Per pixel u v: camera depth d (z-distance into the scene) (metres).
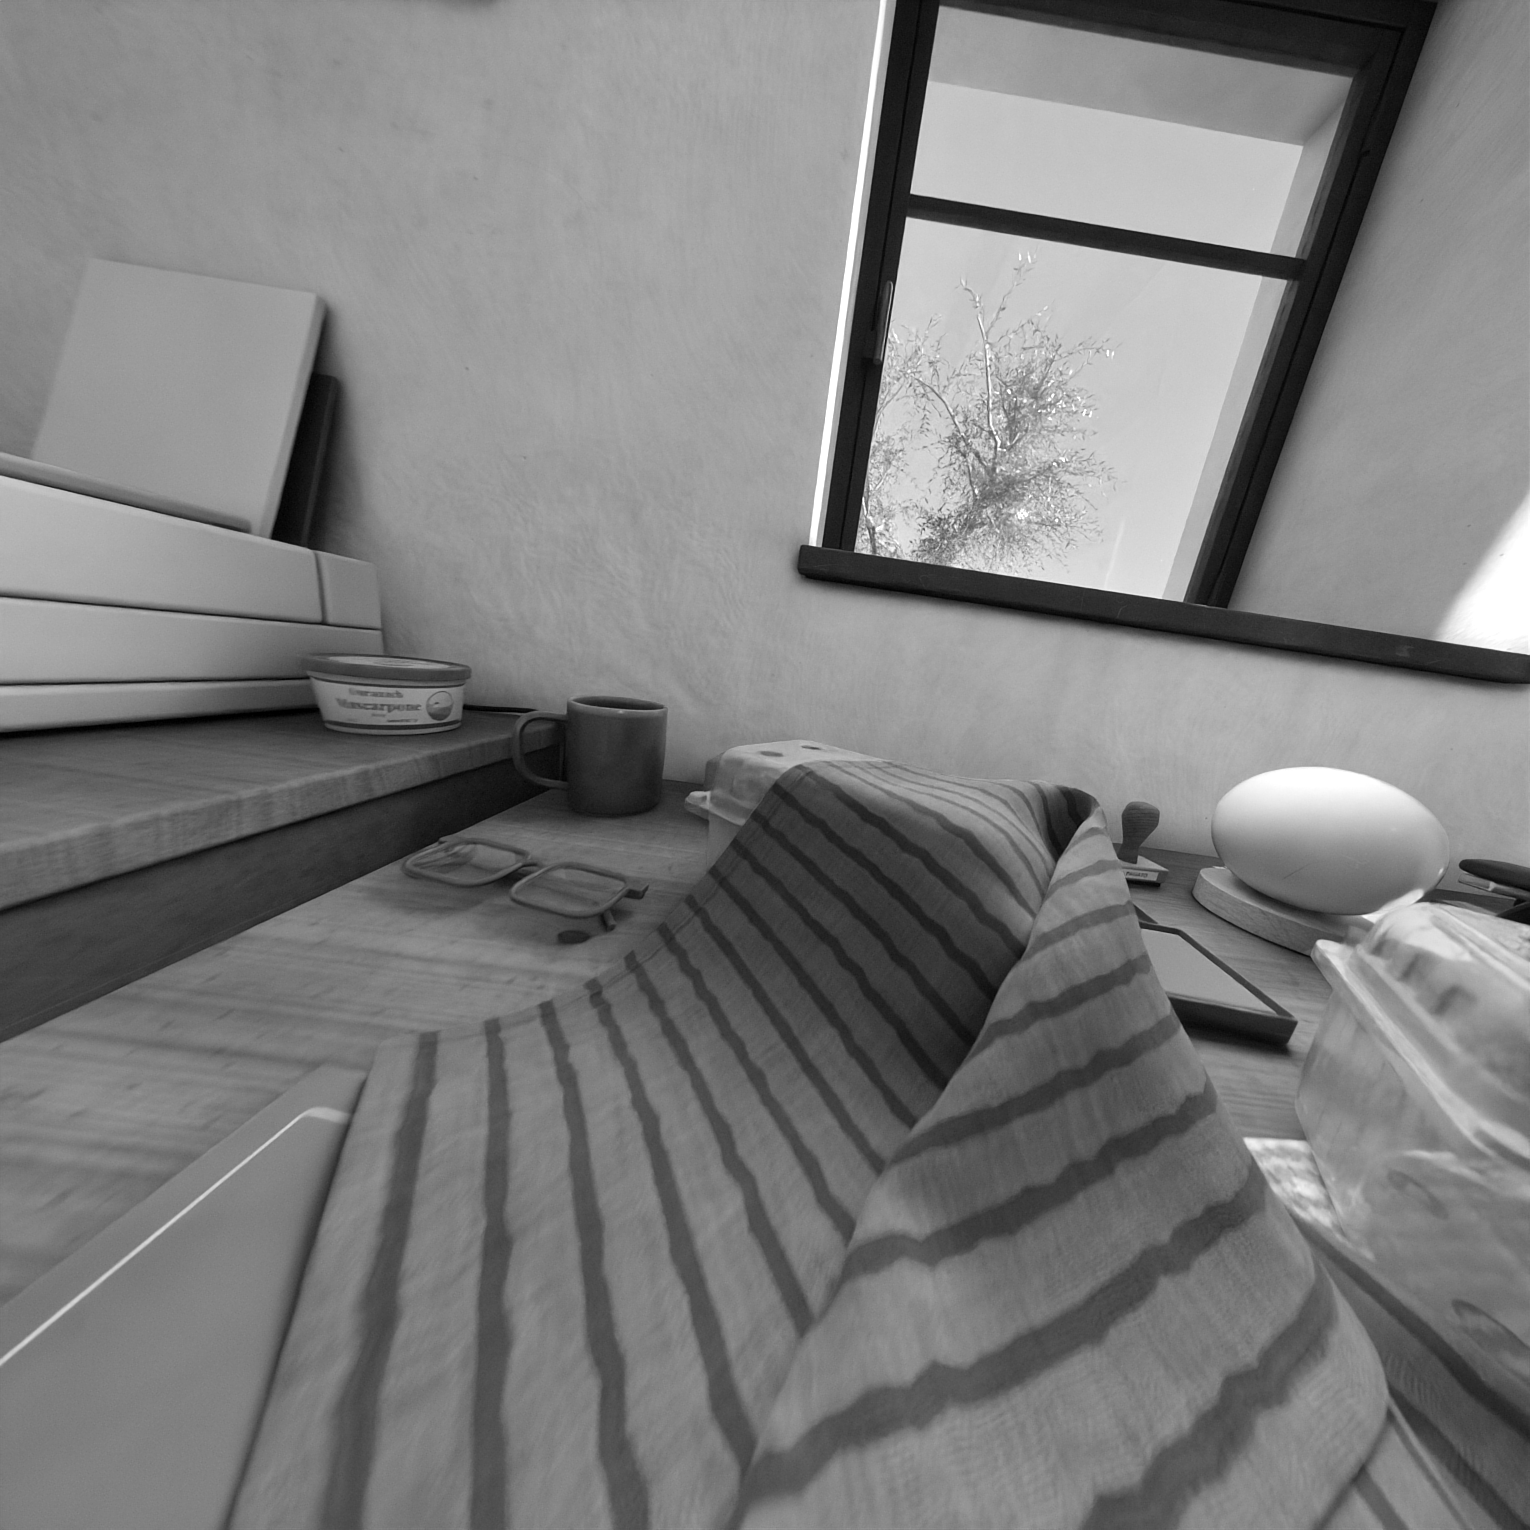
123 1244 0.076
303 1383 0.064
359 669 0.284
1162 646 0.432
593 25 0.334
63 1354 0.064
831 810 0.175
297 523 0.375
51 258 0.373
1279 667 0.435
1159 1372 0.075
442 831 0.315
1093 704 0.445
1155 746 0.455
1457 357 0.517
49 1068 0.117
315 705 0.335
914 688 0.444
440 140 0.351
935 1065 0.128
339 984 0.156
